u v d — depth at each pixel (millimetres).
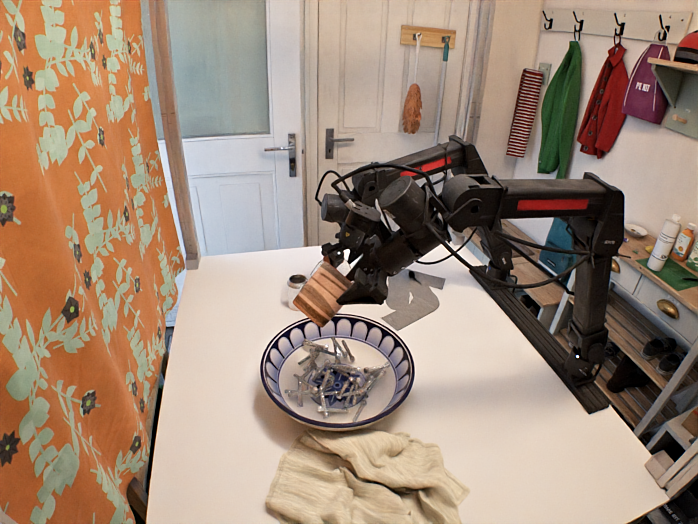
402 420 723
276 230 1959
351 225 578
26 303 359
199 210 1828
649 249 1303
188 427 686
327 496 583
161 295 933
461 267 1210
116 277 633
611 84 1467
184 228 1117
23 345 329
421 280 1133
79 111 491
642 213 1481
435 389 790
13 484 286
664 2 1170
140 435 601
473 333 943
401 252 581
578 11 1576
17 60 342
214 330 925
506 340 922
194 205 1810
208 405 734
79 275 491
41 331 384
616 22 1351
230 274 1138
